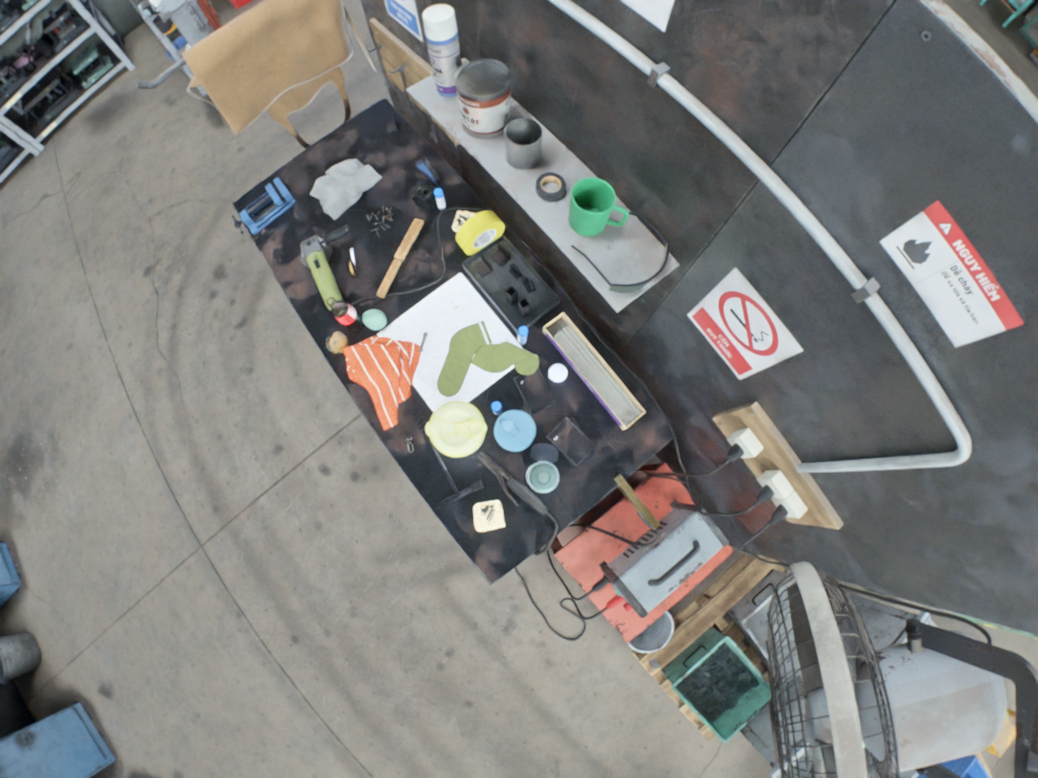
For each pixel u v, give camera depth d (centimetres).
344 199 142.5
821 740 37.7
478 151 90.2
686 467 165.0
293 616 195.4
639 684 191.2
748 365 87.8
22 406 211.4
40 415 210.6
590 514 192.2
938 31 24.0
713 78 49.0
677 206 74.7
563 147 90.5
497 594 199.1
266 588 197.5
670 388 131.6
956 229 34.3
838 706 28.9
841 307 56.4
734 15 39.6
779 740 35.2
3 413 210.4
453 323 137.5
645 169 74.9
